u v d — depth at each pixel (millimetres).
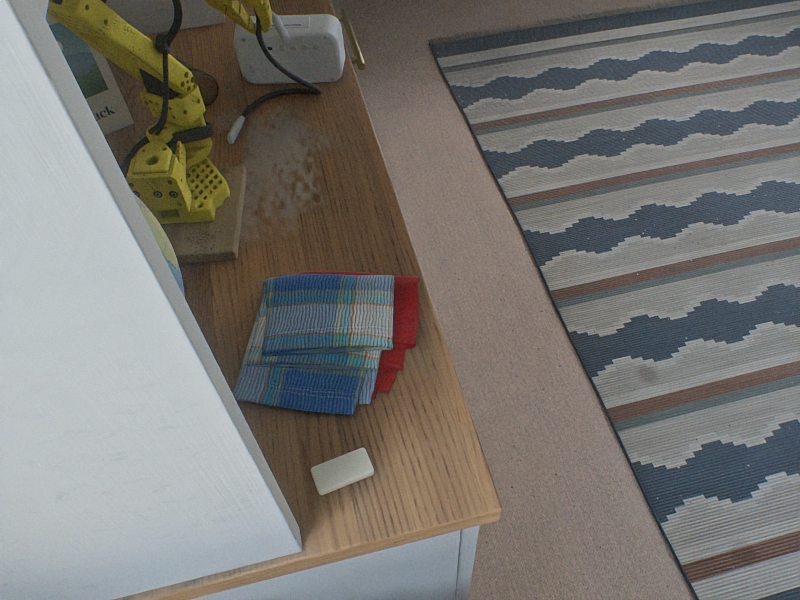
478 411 1476
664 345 1567
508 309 1647
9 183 194
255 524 435
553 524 1320
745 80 2196
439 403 571
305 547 499
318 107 827
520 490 1364
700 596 1230
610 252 1748
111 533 393
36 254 217
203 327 625
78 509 360
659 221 1812
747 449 1404
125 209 216
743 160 1957
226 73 876
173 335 266
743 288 1666
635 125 2064
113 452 323
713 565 1262
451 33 2411
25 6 166
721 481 1362
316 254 678
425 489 525
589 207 1850
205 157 718
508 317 1632
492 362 1554
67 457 317
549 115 2103
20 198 199
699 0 2517
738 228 1791
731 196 1866
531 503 1347
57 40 702
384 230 697
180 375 288
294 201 726
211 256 666
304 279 626
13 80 171
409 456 542
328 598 610
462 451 544
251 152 777
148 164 644
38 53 168
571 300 1654
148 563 442
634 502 1344
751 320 1607
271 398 568
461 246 1777
